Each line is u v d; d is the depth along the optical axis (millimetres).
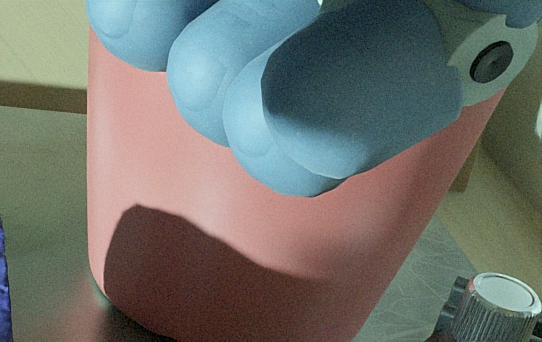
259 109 117
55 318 314
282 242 291
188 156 284
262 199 284
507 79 111
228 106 120
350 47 104
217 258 295
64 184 376
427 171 293
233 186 283
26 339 303
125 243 308
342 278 304
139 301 313
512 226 519
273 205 285
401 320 354
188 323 309
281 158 117
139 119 288
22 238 343
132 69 284
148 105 284
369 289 315
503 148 578
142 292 311
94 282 333
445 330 263
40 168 381
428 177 295
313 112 103
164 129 284
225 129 123
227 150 279
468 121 291
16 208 356
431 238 403
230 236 291
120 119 294
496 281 244
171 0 134
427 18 105
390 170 285
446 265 390
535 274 487
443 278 382
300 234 290
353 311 318
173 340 319
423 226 316
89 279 334
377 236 299
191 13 135
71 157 392
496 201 537
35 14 450
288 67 104
